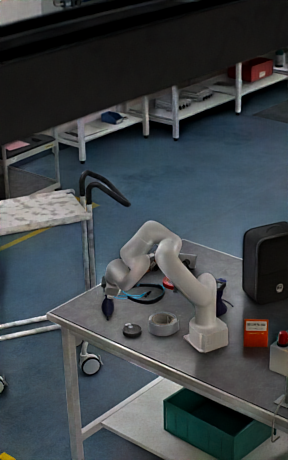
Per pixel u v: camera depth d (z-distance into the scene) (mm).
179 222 6542
